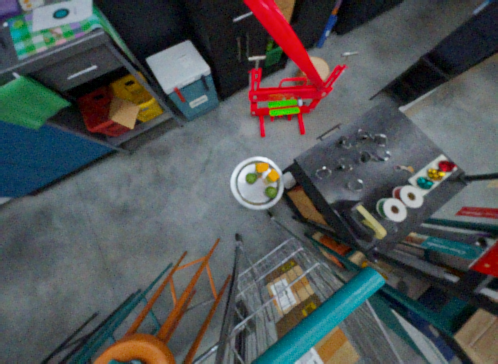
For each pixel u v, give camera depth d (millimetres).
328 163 484
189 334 961
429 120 1381
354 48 1608
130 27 896
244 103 1420
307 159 487
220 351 317
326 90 1052
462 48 858
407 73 1234
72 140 944
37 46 542
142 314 538
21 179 978
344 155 492
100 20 596
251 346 947
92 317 958
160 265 1063
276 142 1316
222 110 1399
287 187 953
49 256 1075
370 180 470
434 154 494
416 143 504
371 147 499
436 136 1338
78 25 571
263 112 1304
